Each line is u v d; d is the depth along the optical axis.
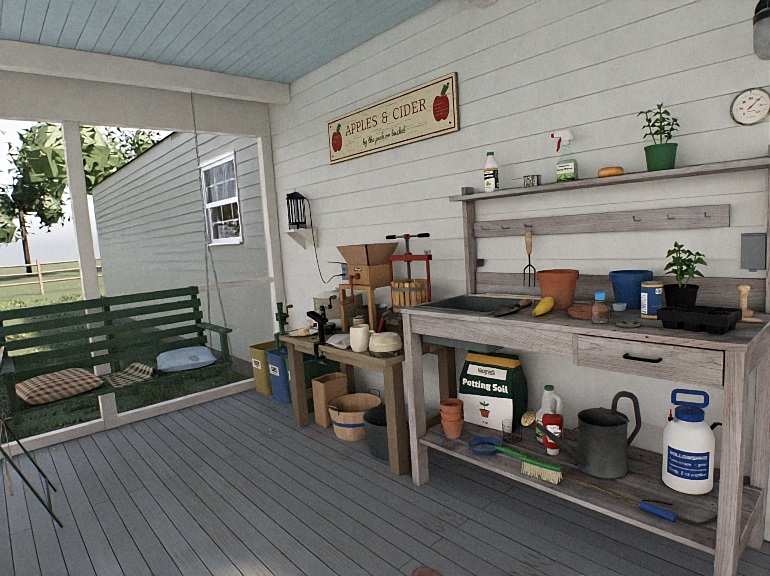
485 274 2.391
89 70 2.673
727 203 1.608
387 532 1.875
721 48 1.552
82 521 2.061
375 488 2.215
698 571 1.518
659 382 1.858
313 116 3.380
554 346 1.594
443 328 1.969
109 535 1.948
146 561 1.772
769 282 1.479
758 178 1.528
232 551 1.810
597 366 1.488
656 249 1.801
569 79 1.970
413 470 2.217
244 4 2.293
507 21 2.147
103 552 1.835
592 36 1.873
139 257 7.438
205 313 5.524
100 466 2.603
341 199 3.267
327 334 2.809
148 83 2.903
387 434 2.446
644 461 1.833
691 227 1.672
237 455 2.654
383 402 3.208
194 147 5.125
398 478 2.292
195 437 2.943
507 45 2.165
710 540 1.330
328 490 2.224
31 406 2.384
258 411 3.337
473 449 1.986
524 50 2.101
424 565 1.673
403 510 2.020
